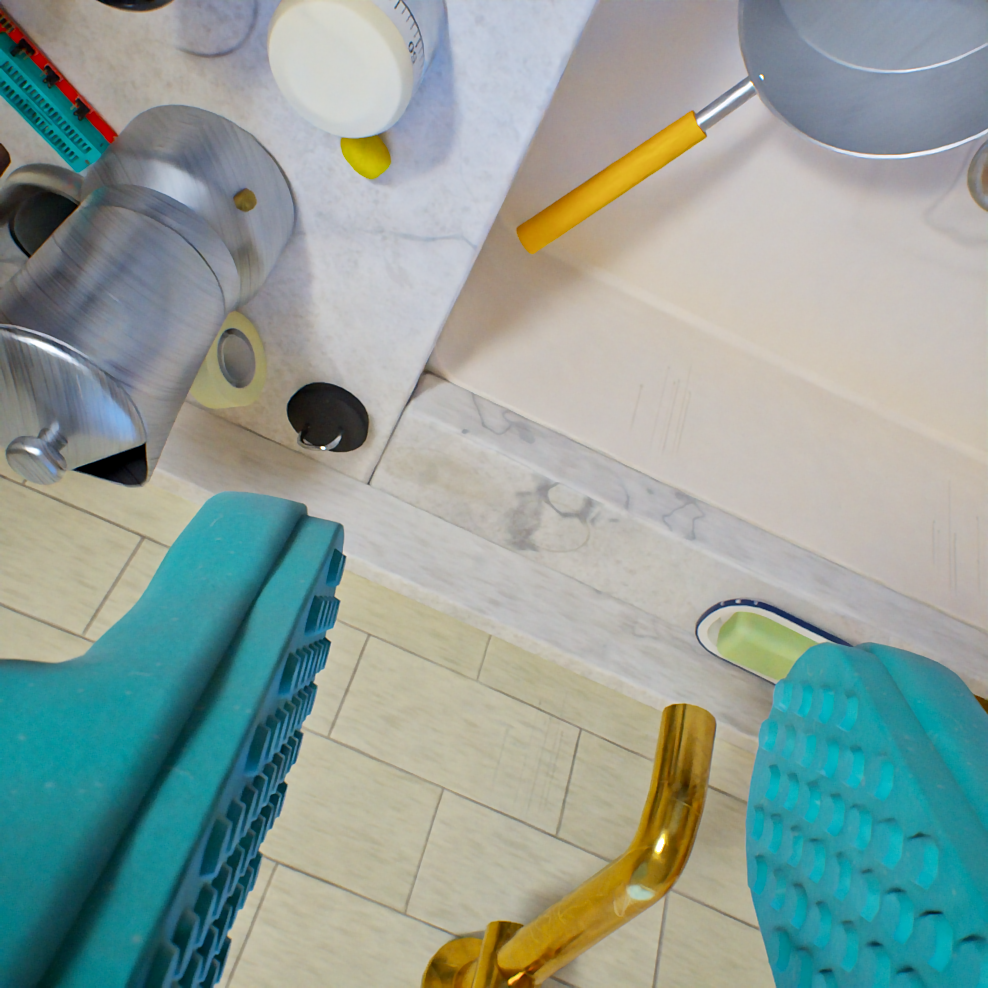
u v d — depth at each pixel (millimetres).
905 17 645
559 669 746
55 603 650
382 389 682
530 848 670
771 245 773
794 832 90
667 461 745
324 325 655
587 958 647
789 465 785
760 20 624
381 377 674
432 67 518
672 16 679
